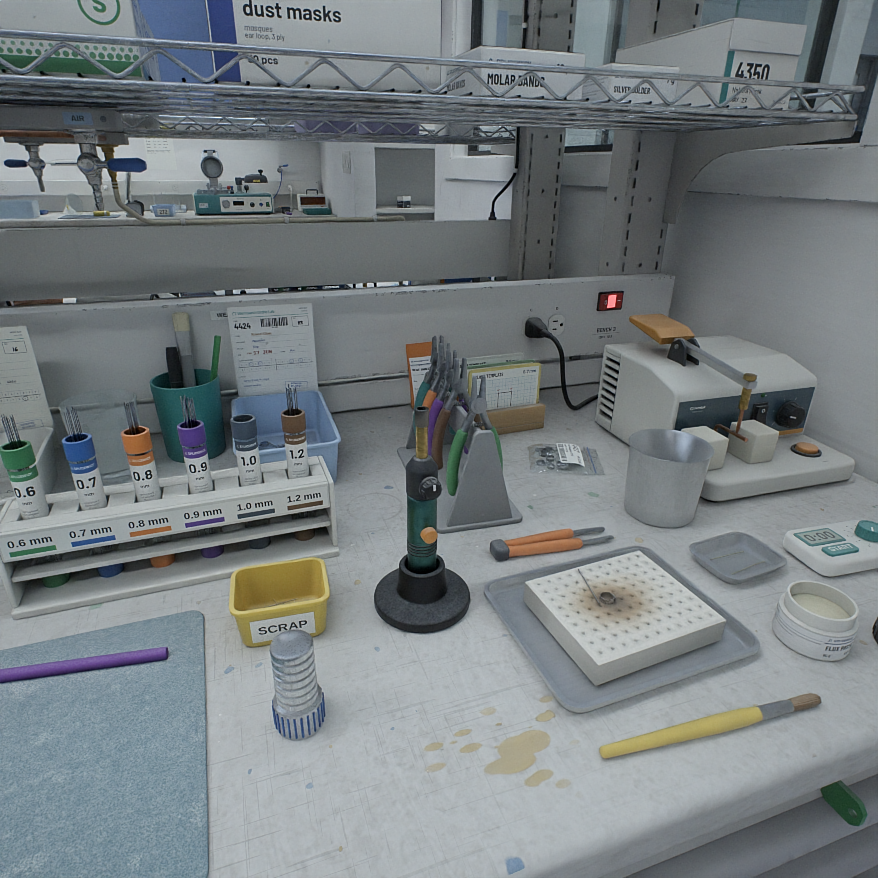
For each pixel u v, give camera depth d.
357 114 0.690
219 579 0.538
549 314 0.933
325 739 0.390
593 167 1.198
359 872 0.317
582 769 0.372
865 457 0.759
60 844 0.326
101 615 0.495
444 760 0.377
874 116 0.686
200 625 0.482
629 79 0.602
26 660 0.447
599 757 0.380
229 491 0.528
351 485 0.700
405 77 0.519
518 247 1.293
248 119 3.928
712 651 0.462
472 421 0.592
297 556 0.559
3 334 0.651
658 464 0.593
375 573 0.549
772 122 0.767
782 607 0.472
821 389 0.805
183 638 0.469
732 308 0.929
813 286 0.796
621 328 0.988
